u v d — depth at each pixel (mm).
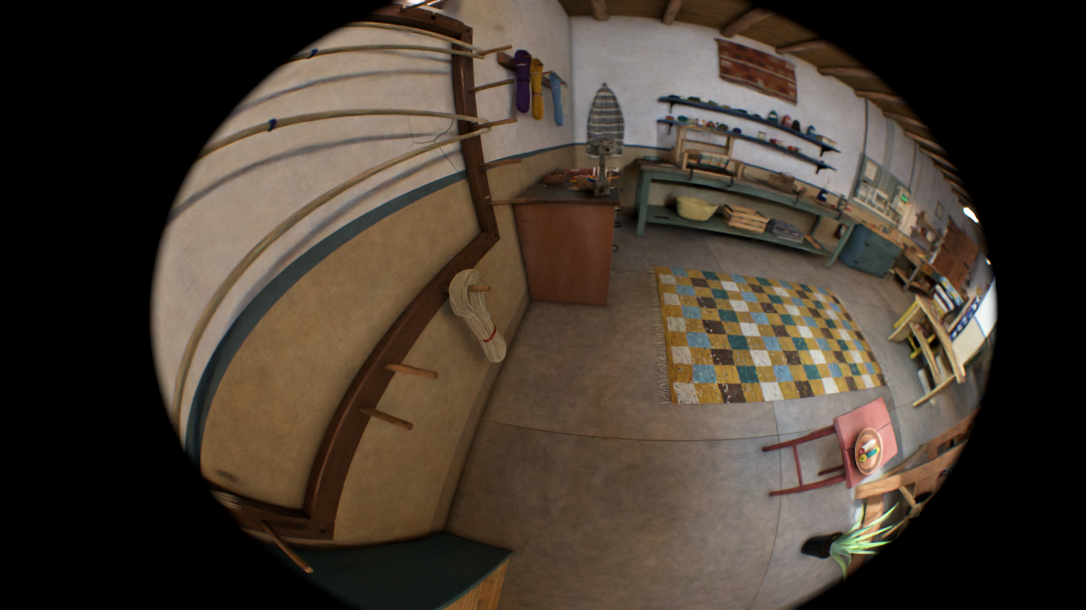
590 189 1003
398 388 497
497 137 715
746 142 1584
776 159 1616
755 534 442
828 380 949
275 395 186
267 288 182
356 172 281
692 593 253
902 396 671
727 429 865
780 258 1985
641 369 1136
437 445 636
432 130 411
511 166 907
